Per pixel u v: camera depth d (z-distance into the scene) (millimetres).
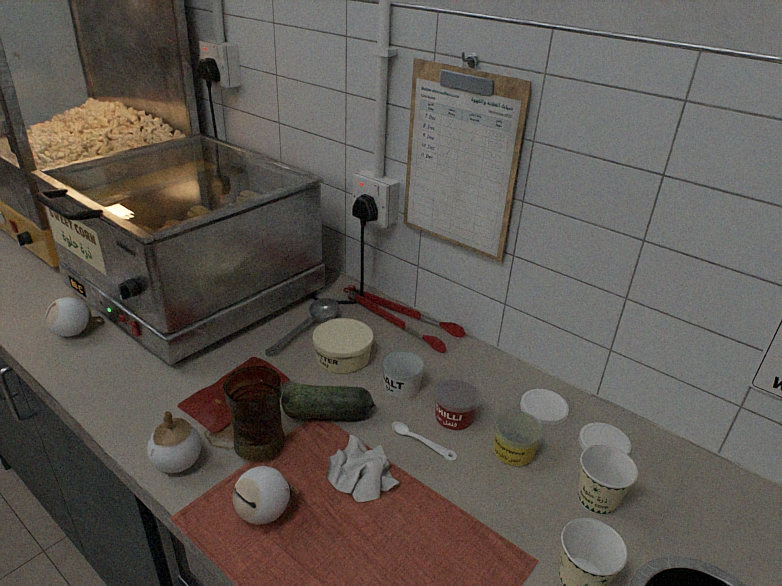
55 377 975
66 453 1182
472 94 923
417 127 1016
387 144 1091
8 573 1608
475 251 1039
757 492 842
